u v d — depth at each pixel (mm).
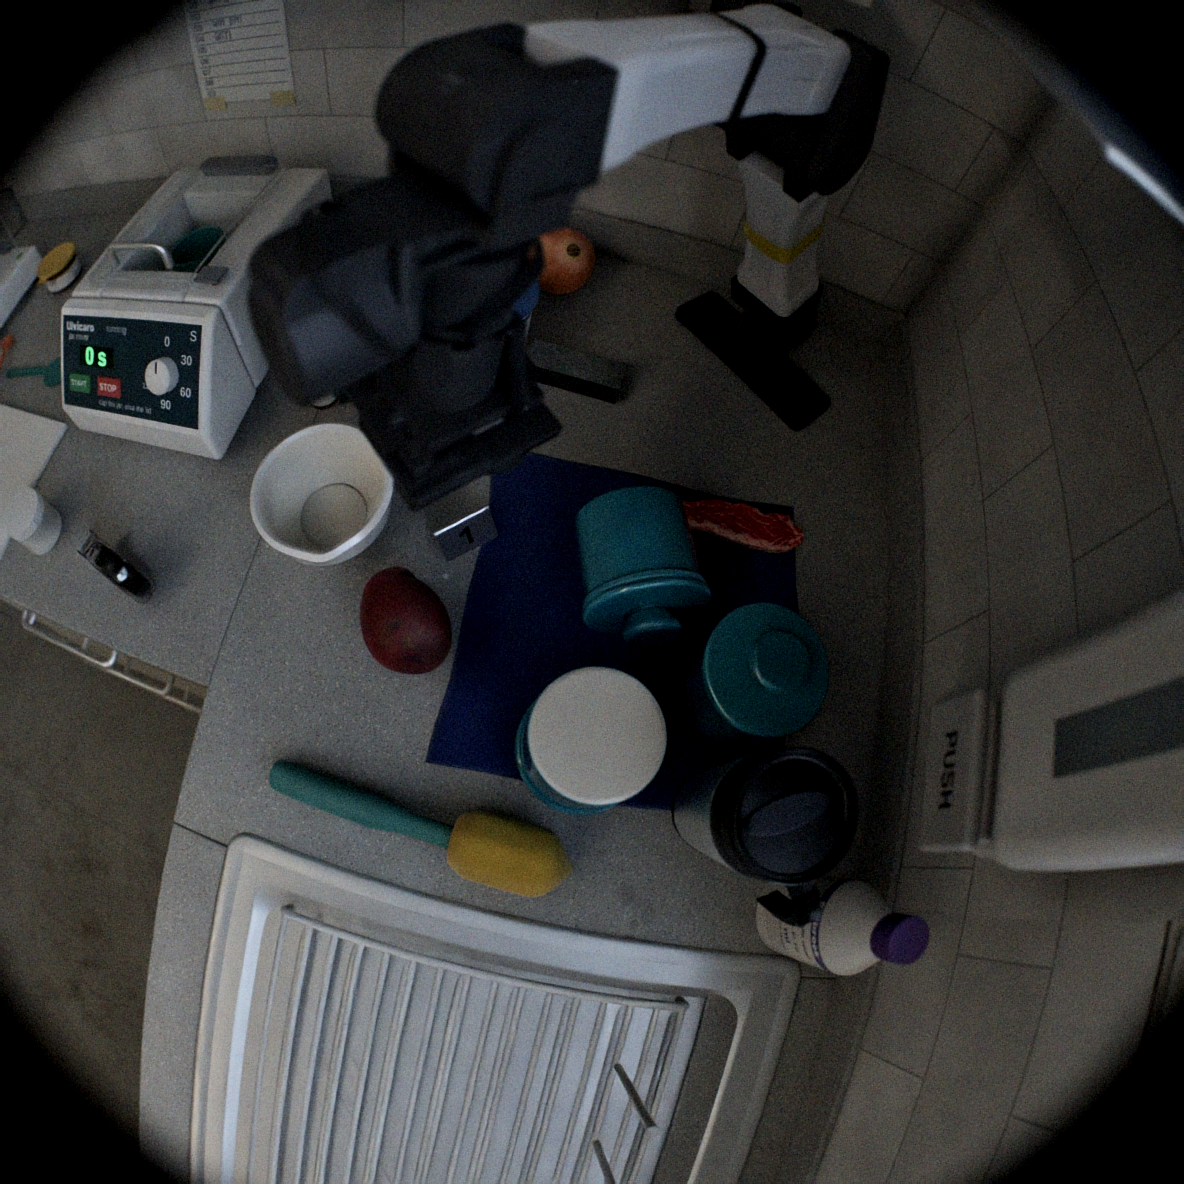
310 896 451
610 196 647
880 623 606
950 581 513
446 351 278
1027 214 422
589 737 421
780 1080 441
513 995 451
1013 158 436
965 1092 267
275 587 537
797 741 554
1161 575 262
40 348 589
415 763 505
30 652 1277
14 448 528
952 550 519
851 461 670
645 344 684
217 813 462
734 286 568
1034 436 415
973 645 456
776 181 364
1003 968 297
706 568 599
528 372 353
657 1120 421
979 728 295
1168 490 262
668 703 551
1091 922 242
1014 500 434
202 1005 394
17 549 501
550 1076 426
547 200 199
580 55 179
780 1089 437
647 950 472
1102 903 240
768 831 356
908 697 528
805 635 491
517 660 546
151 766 1257
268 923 441
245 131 579
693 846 475
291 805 477
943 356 585
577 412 640
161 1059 364
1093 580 326
